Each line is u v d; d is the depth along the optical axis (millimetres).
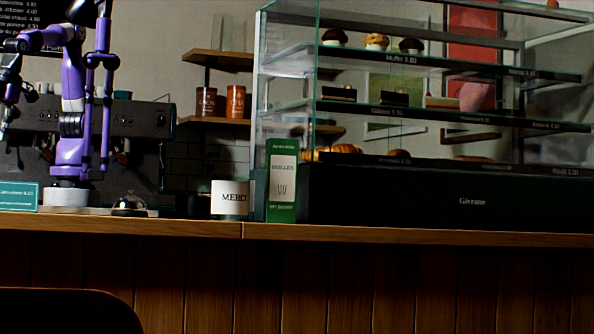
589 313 2631
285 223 2382
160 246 2242
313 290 2362
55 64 4484
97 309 1201
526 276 2567
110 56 2143
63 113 2517
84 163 2360
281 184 2386
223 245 2292
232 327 2297
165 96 4654
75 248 2175
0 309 1153
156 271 2235
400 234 2403
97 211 2358
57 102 3971
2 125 2222
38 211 2312
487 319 2521
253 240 2318
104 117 2383
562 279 2606
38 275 2144
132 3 4621
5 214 2087
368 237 2373
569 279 2614
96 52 2157
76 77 2489
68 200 2448
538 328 2573
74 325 1183
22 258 2134
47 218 2118
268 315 2321
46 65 4469
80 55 2500
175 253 2253
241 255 2306
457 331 2489
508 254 2552
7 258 2123
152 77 4637
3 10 4399
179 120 4646
